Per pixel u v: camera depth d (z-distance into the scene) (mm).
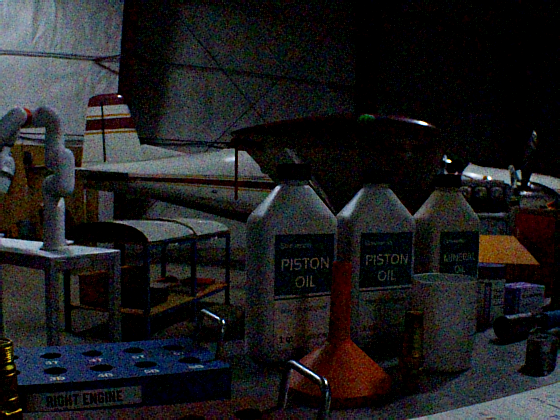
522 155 16017
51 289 1899
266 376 552
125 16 11006
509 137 16410
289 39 12987
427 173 2991
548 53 17303
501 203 5616
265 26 12687
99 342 3921
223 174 7975
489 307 783
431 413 436
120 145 8956
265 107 12743
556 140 17963
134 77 11330
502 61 16567
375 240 663
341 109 13716
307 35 13214
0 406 292
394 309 678
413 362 504
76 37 10699
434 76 15144
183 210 11879
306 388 479
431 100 14993
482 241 1691
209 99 12105
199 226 5002
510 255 1226
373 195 674
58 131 2120
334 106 13607
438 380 534
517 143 16113
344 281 507
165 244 4238
